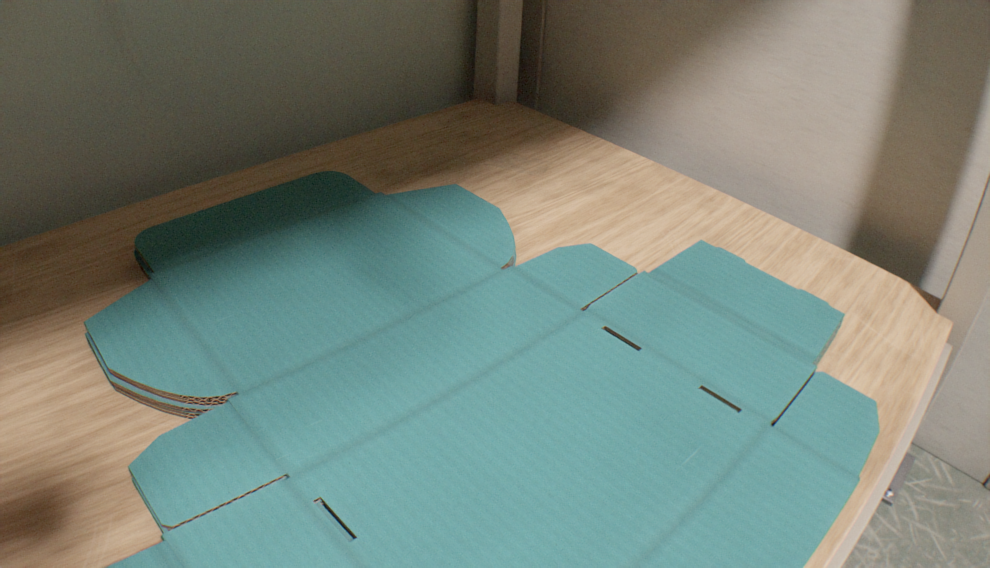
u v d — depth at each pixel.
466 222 0.571
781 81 0.626
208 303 0.471
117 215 0.616
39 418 0.387
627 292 0.483
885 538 0.468
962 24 0.452
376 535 0.307
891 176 0.548
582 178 0.686
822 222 0.623
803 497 0.305
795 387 0.382
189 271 0.505
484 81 0.860
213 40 0.664
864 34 0.537
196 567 0.284
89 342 0.441
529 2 0.869
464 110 0.841
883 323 0.459
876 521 0.488
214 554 0.292
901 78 0.517
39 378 0.419
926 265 0.531
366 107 0.815
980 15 0.434
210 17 0.653
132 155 0.653
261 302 0.474
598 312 0.464
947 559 0.424
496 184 0.675
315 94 0.764
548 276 0.503
